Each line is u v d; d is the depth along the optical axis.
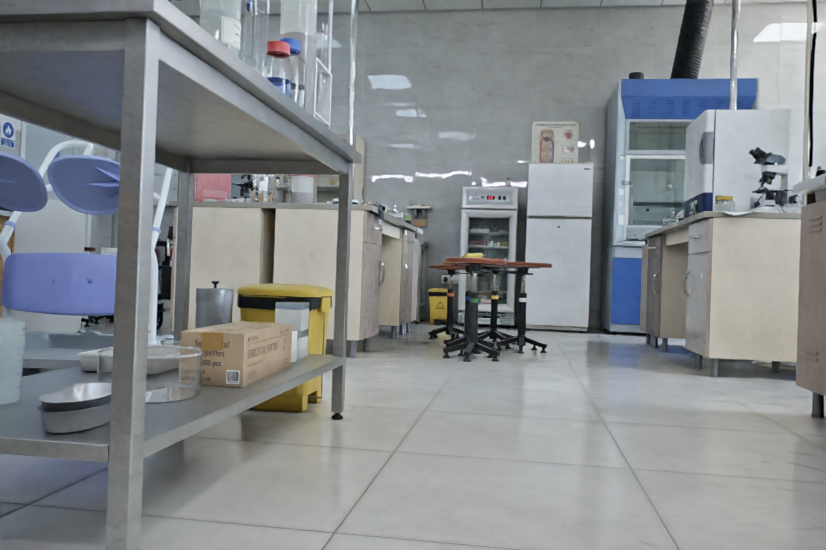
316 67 1.951
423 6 7.358
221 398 1.416
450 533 1.262
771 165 3.839
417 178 7.460
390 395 2.705
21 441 1.034
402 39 7.504
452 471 1.668
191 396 1.427
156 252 7.810
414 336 5.449
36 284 3.026
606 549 1.212
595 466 1.760
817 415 2.551
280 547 1.170
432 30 7.457
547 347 4.920
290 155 2.162
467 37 7.400
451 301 5.309
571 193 6.502
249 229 3.979
